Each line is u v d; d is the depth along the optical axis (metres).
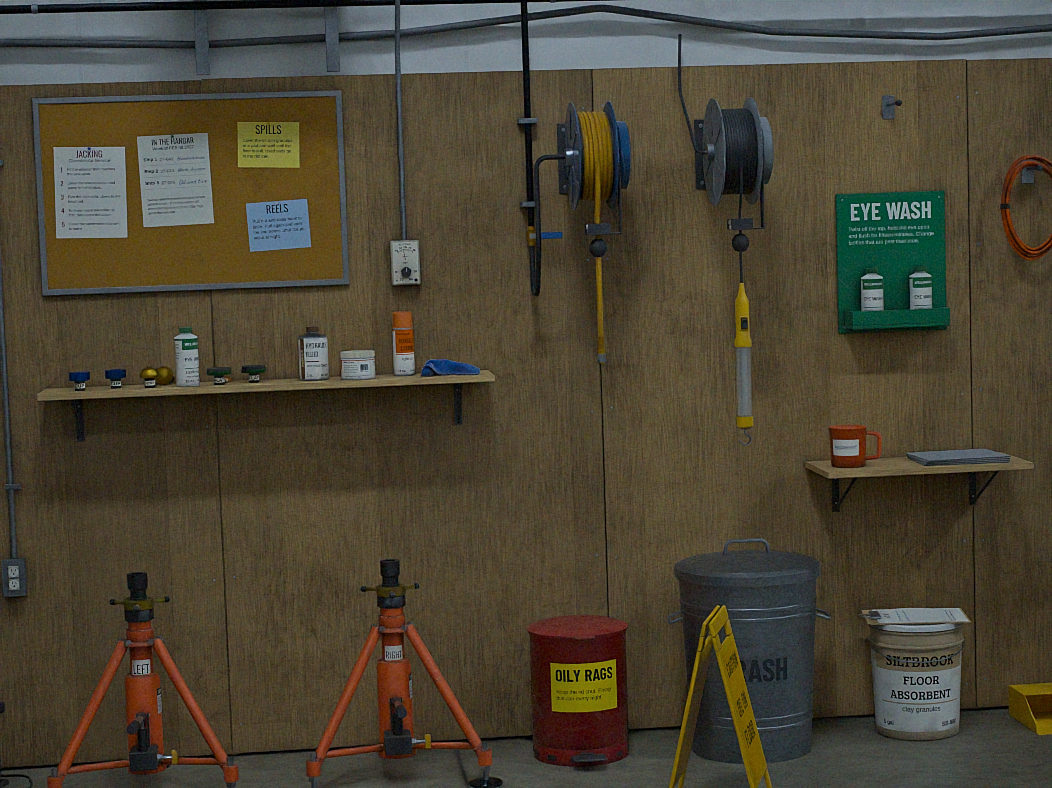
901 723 6.599
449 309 6.633
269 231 6.535
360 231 6.580
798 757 6.439
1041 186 6.821
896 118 6.747
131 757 6.151
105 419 6.538
